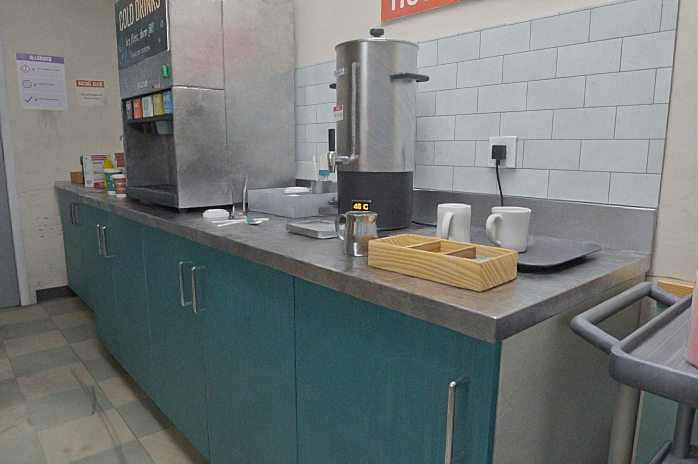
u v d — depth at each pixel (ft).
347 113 4.309
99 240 7.089
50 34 11.008
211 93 5.578
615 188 3.623
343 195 4.496
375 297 2.725
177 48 5.251
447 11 4.608
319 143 6.293
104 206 6.870
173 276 5.264
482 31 4.322
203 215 5.325
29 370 8.030
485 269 2.520
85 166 9.505
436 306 2.392
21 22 10.607
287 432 3.774
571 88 3.786
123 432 6.296
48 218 11.508
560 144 3.906
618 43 3.488
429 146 4.931
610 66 3.549
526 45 4.025
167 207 6.164
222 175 5.811
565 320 2.706
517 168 4.220
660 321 2.694
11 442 6.020
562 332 2.702
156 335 5.943
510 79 4.172
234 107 5.792
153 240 5.628
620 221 3.586
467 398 2.391
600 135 3.662
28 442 6.030
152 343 6.103
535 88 4.011
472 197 4.562
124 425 6.458
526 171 4.159
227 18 5.577
